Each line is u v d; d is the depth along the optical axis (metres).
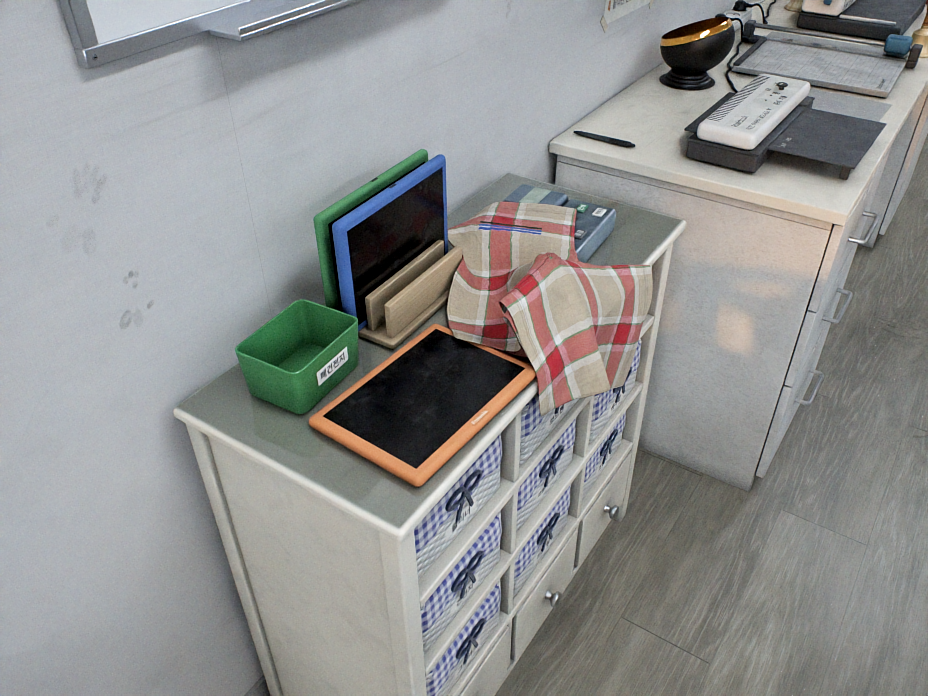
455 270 1.146
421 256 1.120
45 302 0.807
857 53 2.010
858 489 1.847
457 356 1.011
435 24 1.193
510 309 0.974
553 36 1.513
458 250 1.135
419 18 1.156
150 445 0.996
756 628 1.562
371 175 1.187
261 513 1.030
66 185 0.783
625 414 1.550
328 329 1.026
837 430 2.004
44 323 0.814
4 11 0.681
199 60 0.864
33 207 0.762
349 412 0.929
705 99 1.818
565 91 1.636
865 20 2.154
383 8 1.084
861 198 1.493
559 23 1.516
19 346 0.799
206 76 0.878
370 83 1.114
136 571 1.051
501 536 1.194
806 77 1.871
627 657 1.516
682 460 1.909
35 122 0.736
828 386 2.141
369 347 1.063
